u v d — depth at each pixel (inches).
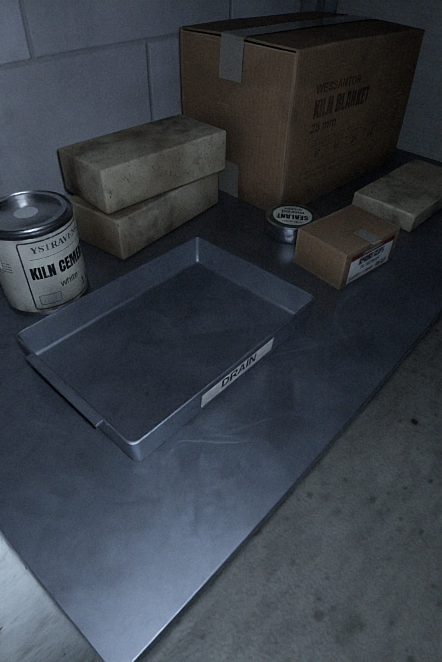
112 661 11.56
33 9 24.42
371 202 29.15
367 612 20.63
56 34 26.04
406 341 20.94
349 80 27.20
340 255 22.63
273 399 18.27
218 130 26.97
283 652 19.40
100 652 11.71
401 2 36.87
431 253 26.64
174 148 24.93
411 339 21.05
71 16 26.15
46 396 18.14
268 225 27.08
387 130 34.00
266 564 22.23
